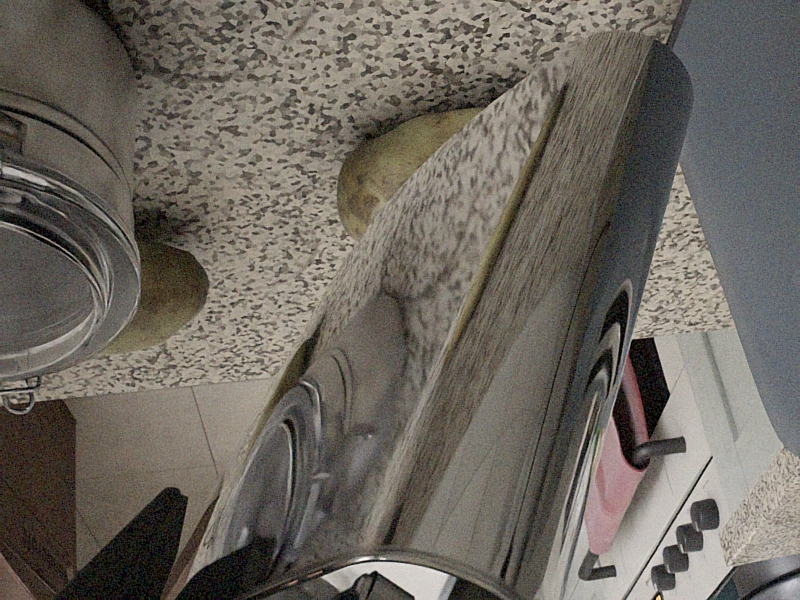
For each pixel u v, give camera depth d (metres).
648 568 1.490
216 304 0.517
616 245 0.127
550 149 0.137
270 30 0.383
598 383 0.114
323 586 0.094
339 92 0.420
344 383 0.124
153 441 2.408
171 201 0.446
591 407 0.111
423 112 0.443
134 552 0.111
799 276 0.330
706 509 1.202
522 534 0.095
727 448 1.146
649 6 0.424
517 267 0.118
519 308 0.113
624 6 0.420
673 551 1.319
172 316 0.448
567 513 0.102
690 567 1.318
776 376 0.351
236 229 0.474
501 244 0.122
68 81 0.316
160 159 0.423
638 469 1.284
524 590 0.092
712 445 1.188
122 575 0.108
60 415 2.131
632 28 0.432
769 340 0.353
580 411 0.109
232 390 2.309
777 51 0.333
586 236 0.124
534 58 0.433
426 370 0.110
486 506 0.094
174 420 2.353
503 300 0.114
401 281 0.137
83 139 0.315
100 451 2.386
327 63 0.405
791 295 0.336
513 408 0.103
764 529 1.043
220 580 0.109
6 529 1.697
